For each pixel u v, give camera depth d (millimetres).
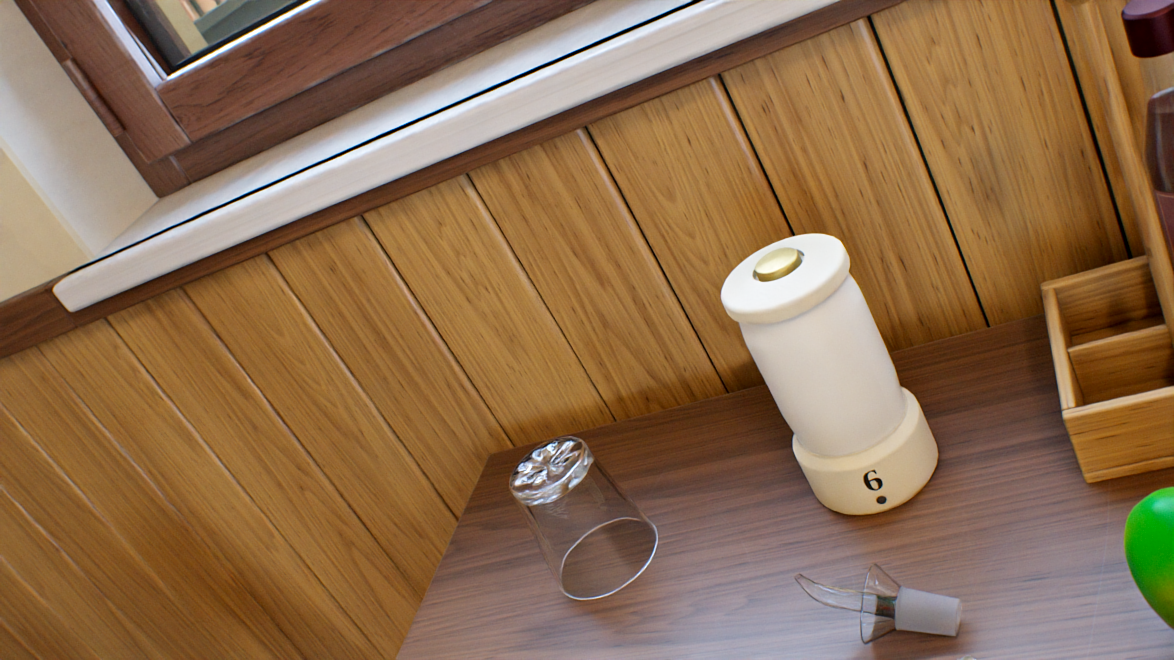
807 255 621
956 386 727
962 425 694
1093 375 640
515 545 819
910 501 661
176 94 990
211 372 1053
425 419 1021
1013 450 654
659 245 852
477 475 1047
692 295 872
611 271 876
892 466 647
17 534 1298
